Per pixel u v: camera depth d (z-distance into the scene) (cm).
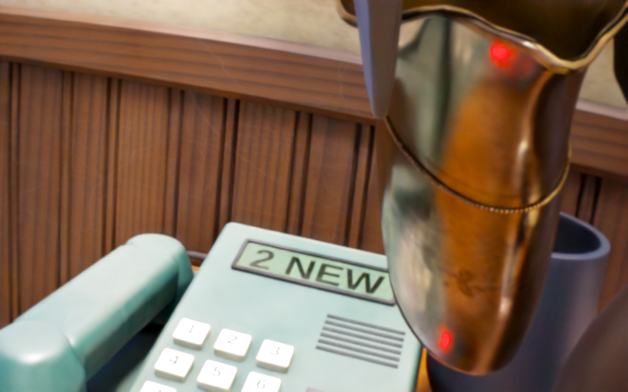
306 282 39.2
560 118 16.1
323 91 51.5
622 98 46.0
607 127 45.2
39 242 64.3
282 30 53.4
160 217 59.2
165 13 56.4
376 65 15.2
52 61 58.9
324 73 51.2
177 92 56.3
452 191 18.1
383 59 15.1
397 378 34.0
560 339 35.6
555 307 35.0
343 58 50.6
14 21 59.4
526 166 16.7
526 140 16.1
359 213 53.4
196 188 57.5
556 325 35.3
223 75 53.9
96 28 56.8
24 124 62.1
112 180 60.1
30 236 64.5
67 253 63.5
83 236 62.3
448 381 38.4
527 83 14.6
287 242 42.3
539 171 16.9
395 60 15.3
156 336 41.0
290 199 55.2
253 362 34.7
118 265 38.6
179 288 41.2
